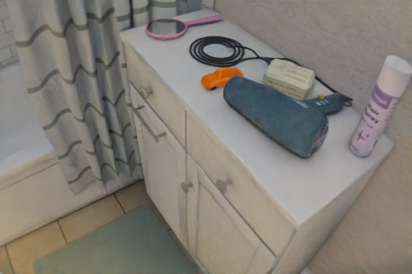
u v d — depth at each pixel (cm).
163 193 114.7
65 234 130.6
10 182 107.0
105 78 100.1
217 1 96.9
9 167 102.5
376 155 58.6
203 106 65.2
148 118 95.5
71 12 78.4
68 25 82.0
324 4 64.9
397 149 63.2
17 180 108.8
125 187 150.9
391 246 73.4
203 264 113.0
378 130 52.5
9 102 151.9
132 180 152.7
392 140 63.7
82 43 83.9
